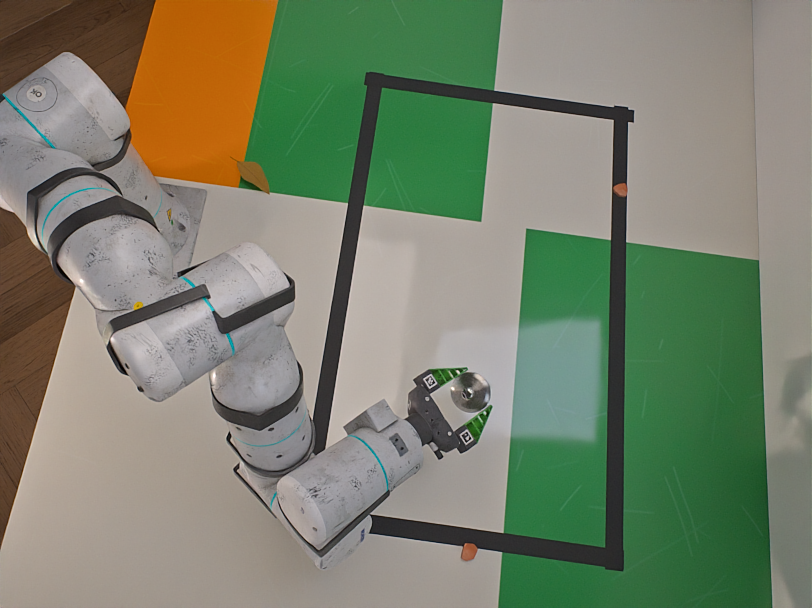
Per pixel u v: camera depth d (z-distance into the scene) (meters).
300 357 1.169
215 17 1.359
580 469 1.141
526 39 1.385
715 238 1.279
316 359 1.170
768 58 1.342
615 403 1.177
